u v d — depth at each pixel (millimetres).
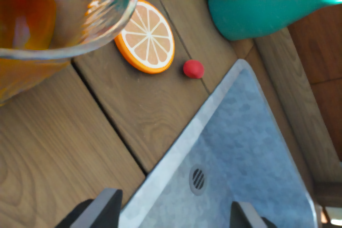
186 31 290
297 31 499
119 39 189
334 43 480
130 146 180
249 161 516
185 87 256
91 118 159
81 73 165
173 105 231
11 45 114
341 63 491
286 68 497
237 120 481
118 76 187
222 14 343
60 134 140
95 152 154
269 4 305
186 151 223
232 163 539
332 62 497
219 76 328
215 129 515
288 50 478
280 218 527
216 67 328
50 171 131
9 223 111
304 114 526
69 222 72
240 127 486
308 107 514
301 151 573
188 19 302
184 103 246
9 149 119
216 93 301
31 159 125
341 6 448
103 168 156
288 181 497
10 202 114
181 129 231
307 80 496
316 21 476
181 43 274
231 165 543
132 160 176
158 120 209
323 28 477
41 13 116
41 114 135
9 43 113
